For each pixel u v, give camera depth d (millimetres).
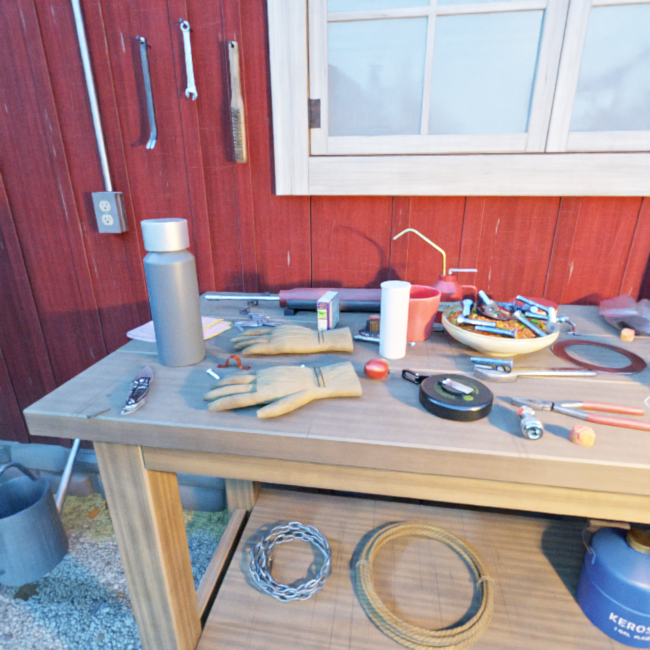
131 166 1185
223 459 636
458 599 989
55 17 1080
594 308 1028
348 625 934
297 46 995
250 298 1026
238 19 1011
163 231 652
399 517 1225
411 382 671
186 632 849
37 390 1529
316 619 947
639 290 1084
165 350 718
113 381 680
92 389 655
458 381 612
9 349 1483
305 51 999
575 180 1003
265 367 726
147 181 1193
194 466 650
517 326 737
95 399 626
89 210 1252
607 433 538
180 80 1080
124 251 1281
